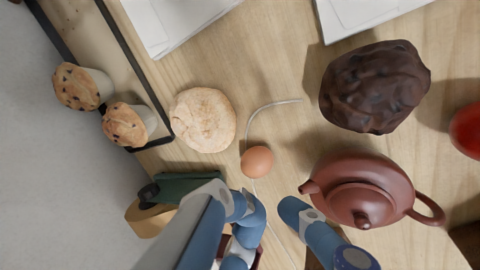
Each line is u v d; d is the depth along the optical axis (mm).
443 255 234
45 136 299
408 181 154
